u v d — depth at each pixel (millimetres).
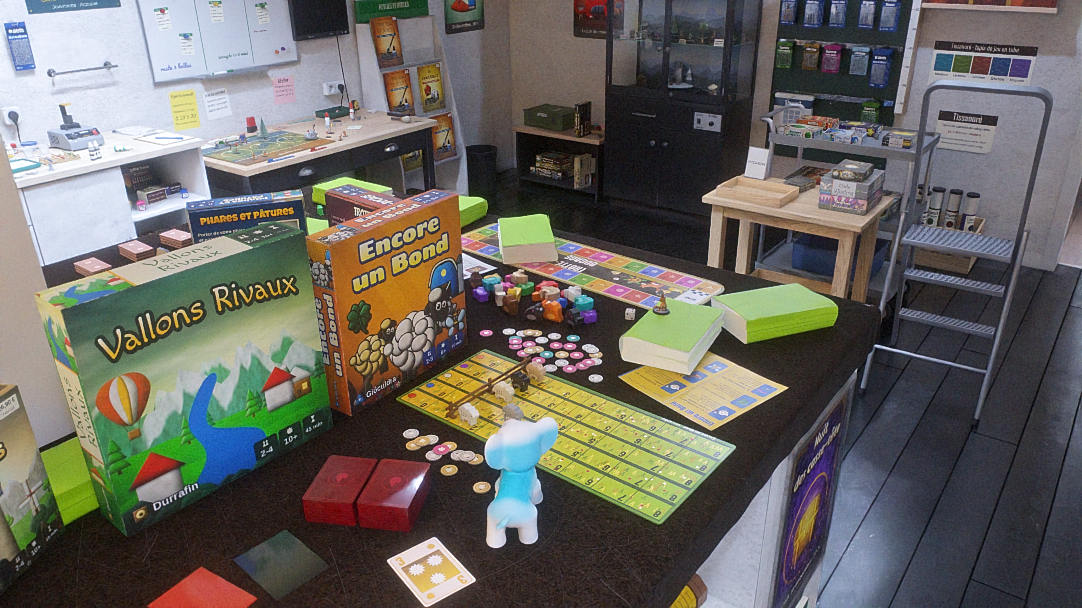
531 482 941
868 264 3641
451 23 5636
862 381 3359
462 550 919
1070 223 5222
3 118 3554
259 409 1041
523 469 932
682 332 1308
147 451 935
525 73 6201
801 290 1457
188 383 952
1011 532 2599
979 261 4662
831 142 3777
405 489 963
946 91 4519
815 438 1389
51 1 3611
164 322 909
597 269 1657
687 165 5166
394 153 4551
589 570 888
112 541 939
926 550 2530
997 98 4383
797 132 3924
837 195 3372
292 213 1473
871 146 3772
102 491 945
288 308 1034
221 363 980
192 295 926
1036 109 4294
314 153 4078
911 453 2991
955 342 3772
